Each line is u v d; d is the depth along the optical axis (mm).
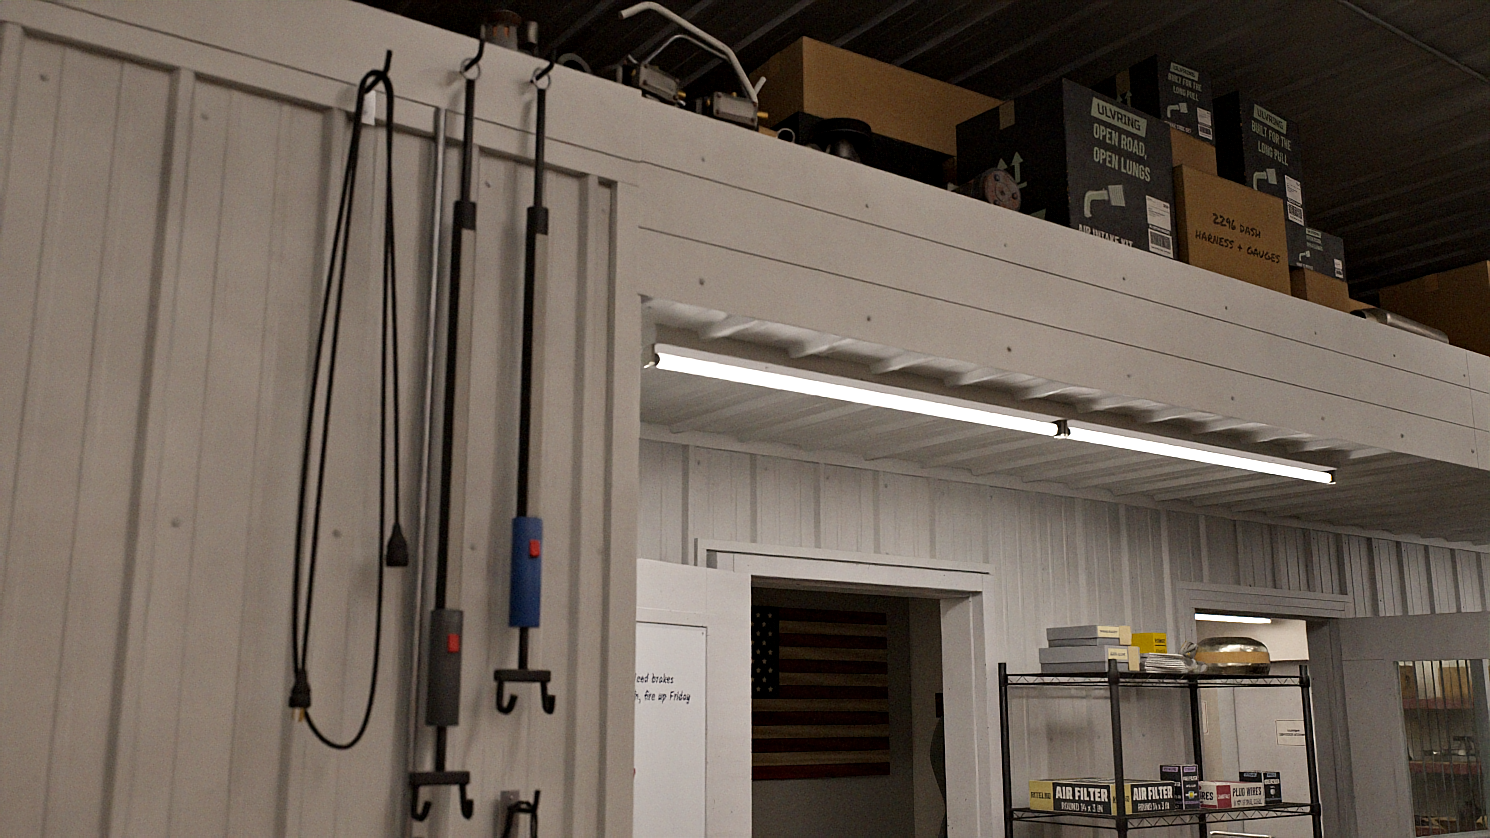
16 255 1813
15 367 1789
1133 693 4553
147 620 1829
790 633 5349
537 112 2269
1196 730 4640
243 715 1882
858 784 5427
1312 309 3719
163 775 1811
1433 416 4020
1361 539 5584
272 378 1988
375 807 1971
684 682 3273
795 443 3846
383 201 2141
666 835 3148
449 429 2065
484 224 2242
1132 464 4175
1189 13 3839
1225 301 3476
